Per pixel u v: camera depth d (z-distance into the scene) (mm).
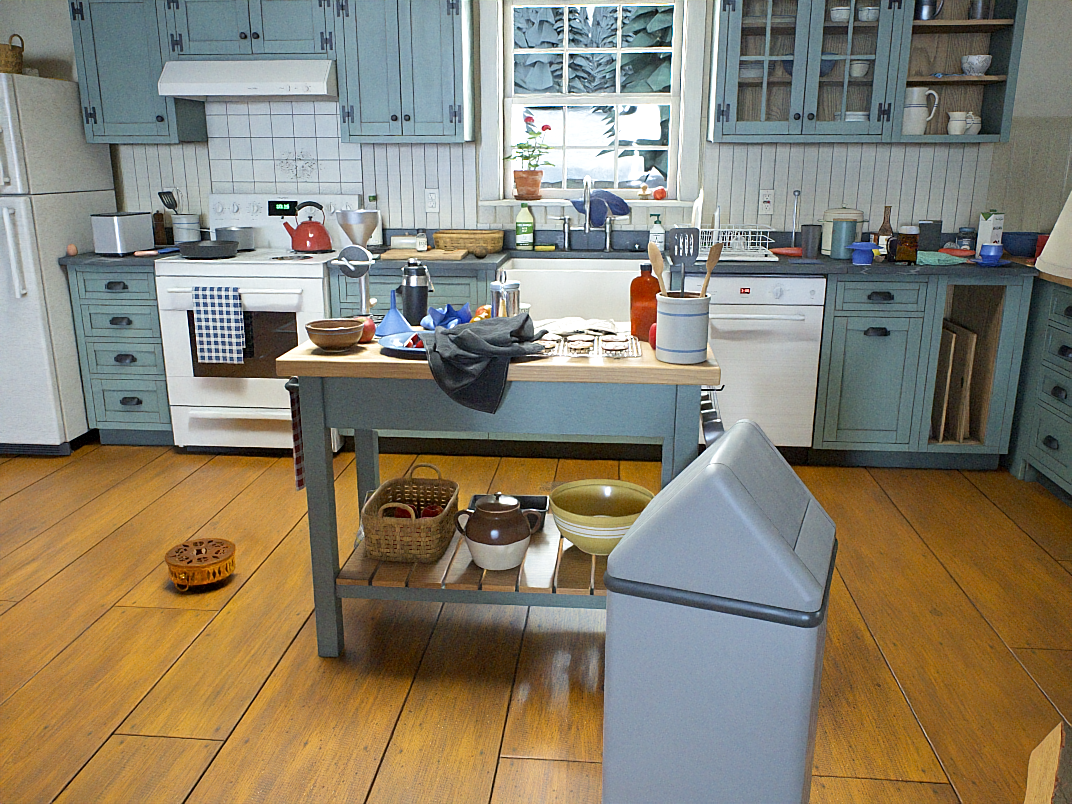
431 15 3894
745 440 1647
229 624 2668
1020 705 2275
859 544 3220
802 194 4242
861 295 3771
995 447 3884
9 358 3970
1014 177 4146
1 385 4008
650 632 1587
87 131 4159
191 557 2875
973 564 3063
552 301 3867
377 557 2533
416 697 2309
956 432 3961
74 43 4058
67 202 4077
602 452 4132
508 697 2309
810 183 4226
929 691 2335
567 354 2281
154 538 3269
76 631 2628
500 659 2482
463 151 4332
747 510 1470
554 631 2629
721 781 1607
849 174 4199
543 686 2356
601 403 2241
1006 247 4046
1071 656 2499
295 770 2033
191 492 3717
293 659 2483
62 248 4049
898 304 3760
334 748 2109
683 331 2146
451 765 2050
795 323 3810
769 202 4255
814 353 3837
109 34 4040
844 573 2997
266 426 4087
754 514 1471
